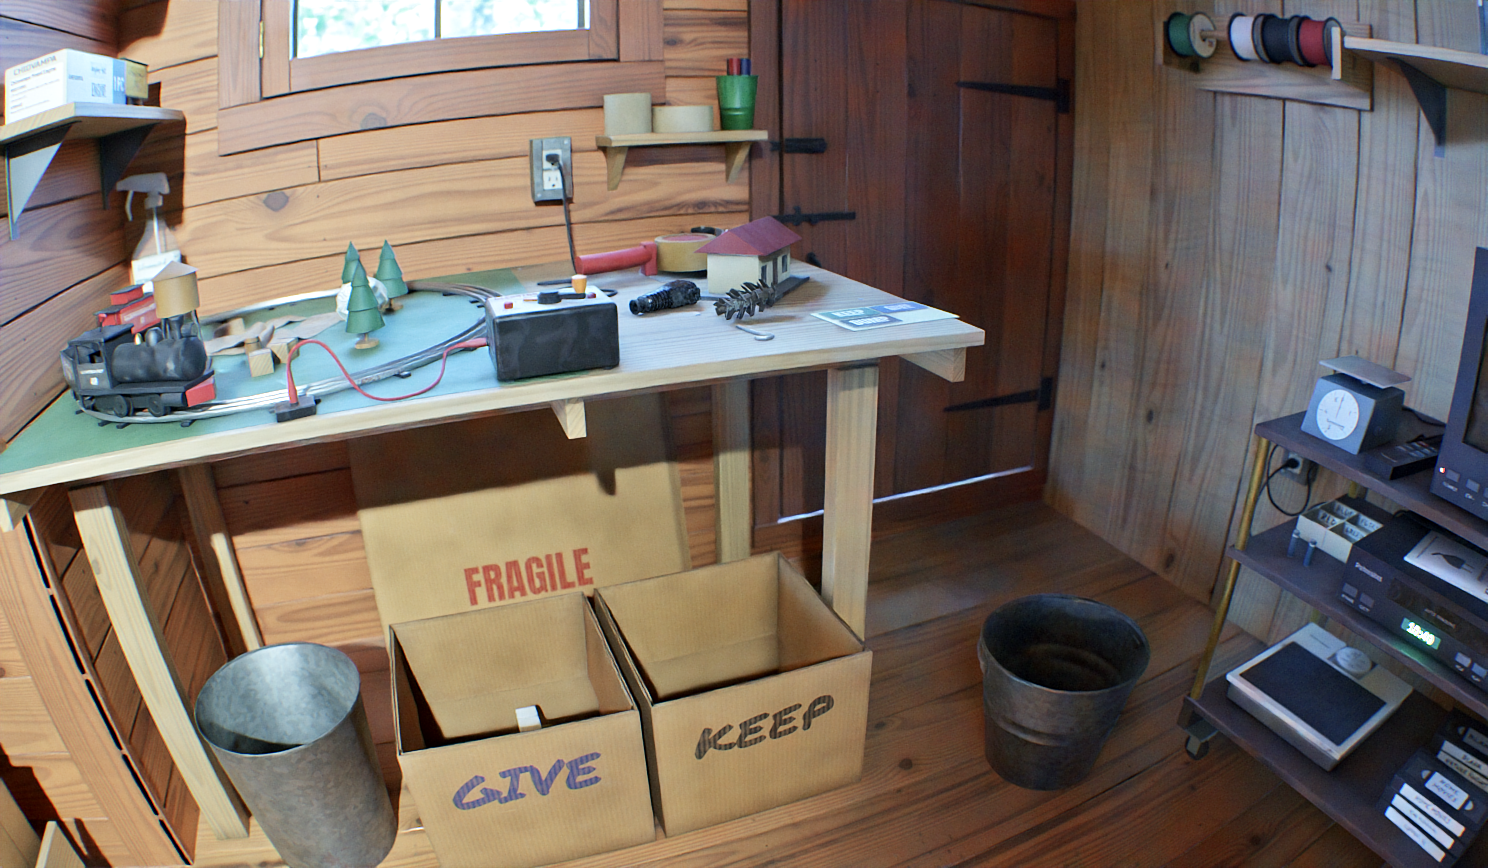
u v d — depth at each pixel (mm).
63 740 816
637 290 1248
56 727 807
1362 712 1041
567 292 844
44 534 763
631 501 1662
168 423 737
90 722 832
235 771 887
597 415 1628
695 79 1505
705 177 1585
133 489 1131
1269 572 1054
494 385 825
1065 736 1157
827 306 1134
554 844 1086
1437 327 1074
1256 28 1168
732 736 1136
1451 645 767
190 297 880
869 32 1582
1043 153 1849
